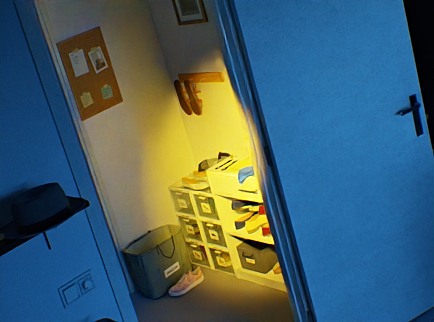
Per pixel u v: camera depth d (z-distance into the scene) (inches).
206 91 199.59
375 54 141.65
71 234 113.88
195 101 199.63
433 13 215.15
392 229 149.70
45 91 109.45
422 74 226.27
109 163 199.19
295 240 140.72
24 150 108.35
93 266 116.60
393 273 151.51
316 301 144.49
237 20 129.21
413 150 148.94
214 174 185.33
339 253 145.08
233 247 193.50
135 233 205.58
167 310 191.13
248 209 196.06
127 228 203.86
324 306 145.47
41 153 110.05
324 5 135.37
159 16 202.56
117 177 200.98
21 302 109.34
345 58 138.96
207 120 204.36
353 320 148.99
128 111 202.04
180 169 214.05
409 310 154.78
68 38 189.19
